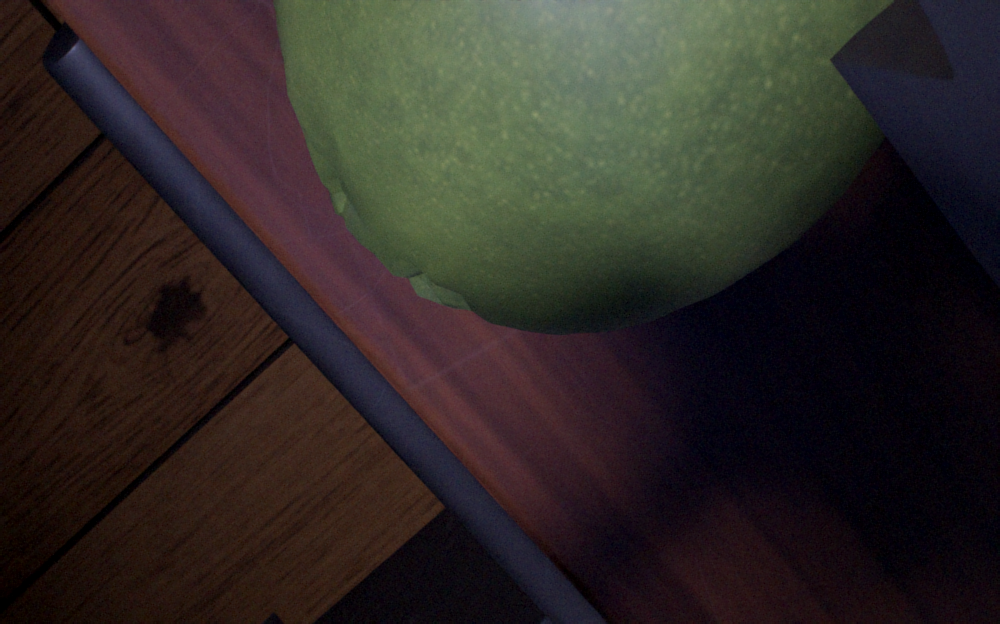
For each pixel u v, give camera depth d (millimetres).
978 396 291
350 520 974
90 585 966
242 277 383
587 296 210
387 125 201
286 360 932
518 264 207
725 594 298
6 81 852
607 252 204
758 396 285
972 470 297
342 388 397
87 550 957
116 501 950
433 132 198
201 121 254
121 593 971
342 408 948
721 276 209
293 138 257
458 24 193
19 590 962
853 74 85
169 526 959
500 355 275
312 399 943
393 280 267
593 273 207
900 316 283
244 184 258
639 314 213
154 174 371
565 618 428
